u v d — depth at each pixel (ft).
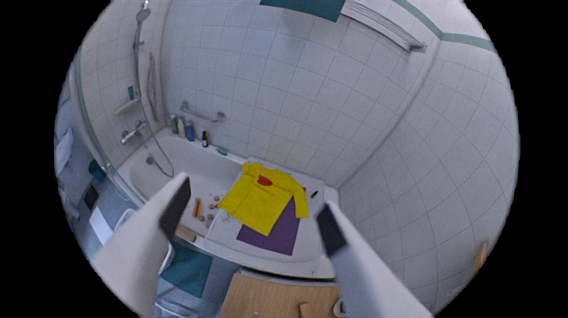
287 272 1.749
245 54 1.981
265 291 0.848
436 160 1.138
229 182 3.929
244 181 2.810
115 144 1.602
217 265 2.560
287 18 1.505
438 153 1.129
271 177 3.103
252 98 2.497
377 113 2.190
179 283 1.578
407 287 0.520
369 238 1.735
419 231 0.960
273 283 0.946
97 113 0.882
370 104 2.126
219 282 2.155
